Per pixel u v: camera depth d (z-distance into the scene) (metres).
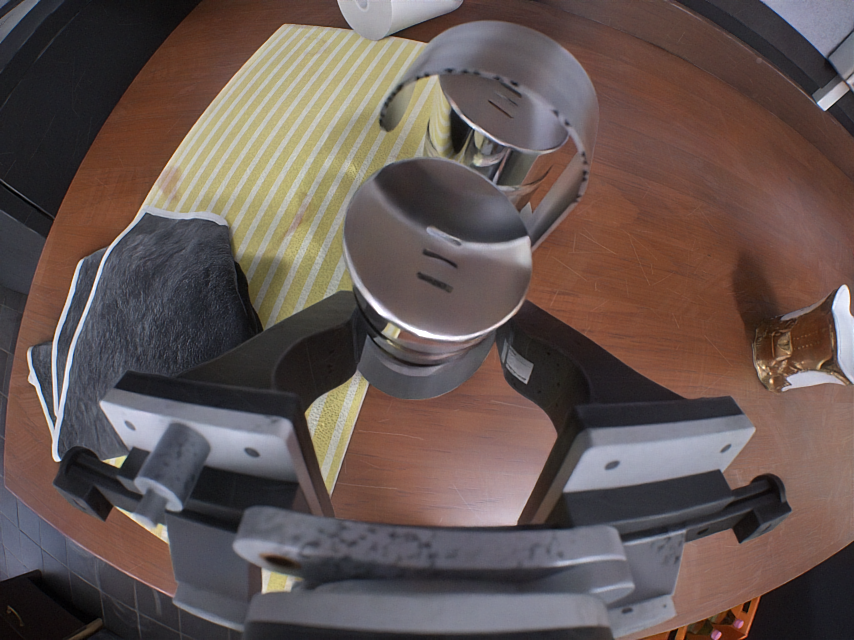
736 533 0.055
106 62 0.191
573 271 0.194
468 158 0.085
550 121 0.082
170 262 0.153
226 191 0.187
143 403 0.051
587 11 0.264
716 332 0.194
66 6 0.114
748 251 0.215
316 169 0.195
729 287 0.204
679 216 0.213
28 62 0.108
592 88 0.055
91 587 0.722
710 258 0.208
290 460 0.053
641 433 0.052
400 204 0.065
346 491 0.156
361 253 0.061
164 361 0.136
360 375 0.169
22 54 0.099
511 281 0.070
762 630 0.538
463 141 0.081
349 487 0.157
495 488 0.162
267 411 0.054
